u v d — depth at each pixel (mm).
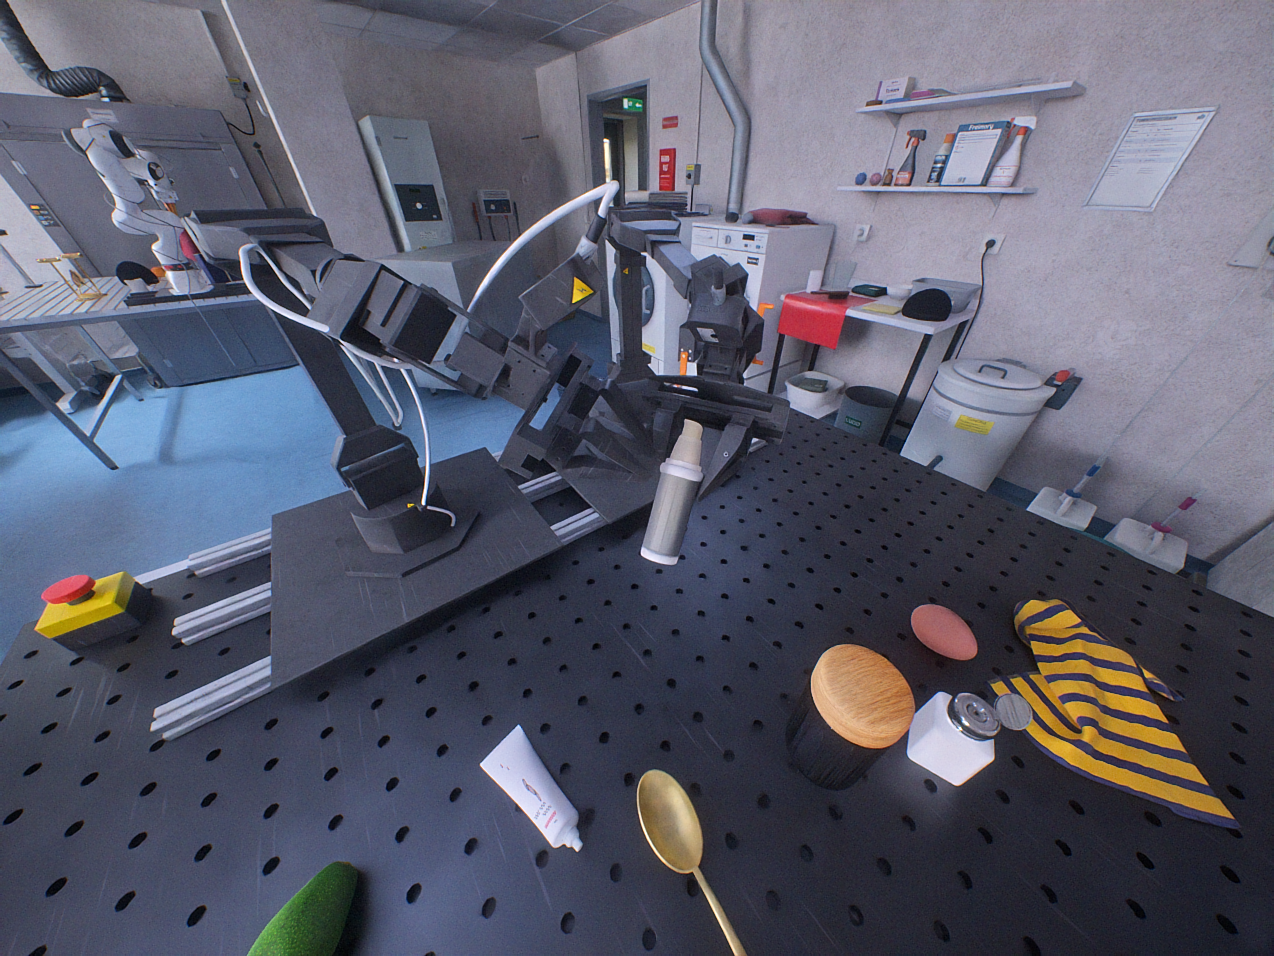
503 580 628
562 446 296
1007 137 1694
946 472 1938
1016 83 1608
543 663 520
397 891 352
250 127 3246
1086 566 663
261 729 454
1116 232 1643
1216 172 1424
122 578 560
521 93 4218
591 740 448
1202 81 1383
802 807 402
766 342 2530
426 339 291
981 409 1730
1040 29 1606
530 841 379
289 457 2491
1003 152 1807
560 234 5007
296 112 2613
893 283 2338
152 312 2189
